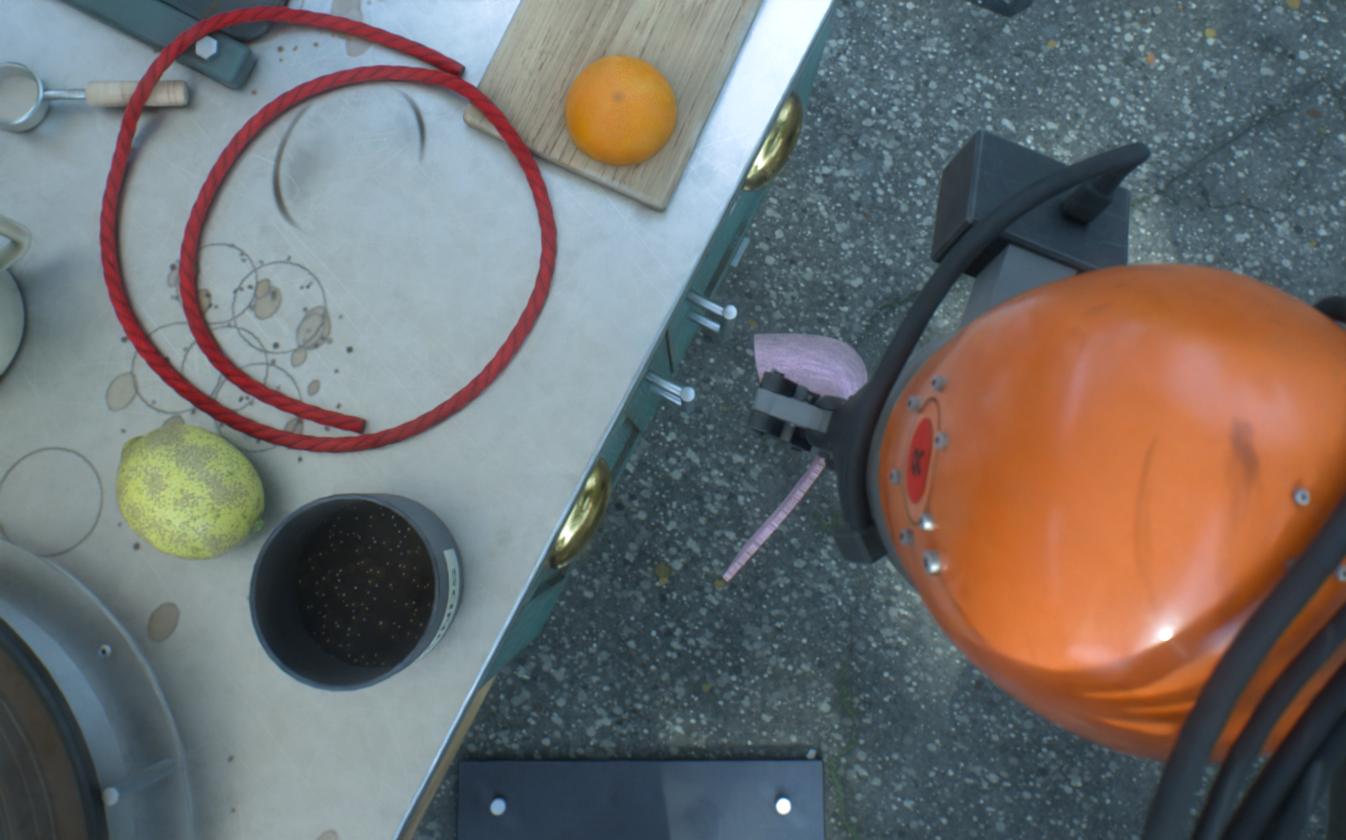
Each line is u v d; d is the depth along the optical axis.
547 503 0.929
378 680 0.820
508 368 0.948
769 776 1.742
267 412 0.943
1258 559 0.317
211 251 0.966
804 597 1.799
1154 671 0.319
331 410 0.943
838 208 1.906
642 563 1.809
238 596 0.918
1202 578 0.315
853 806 1.746
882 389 0.463
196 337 0.944
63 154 0.982
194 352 0.952
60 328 0.956
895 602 1.797
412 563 0.917
